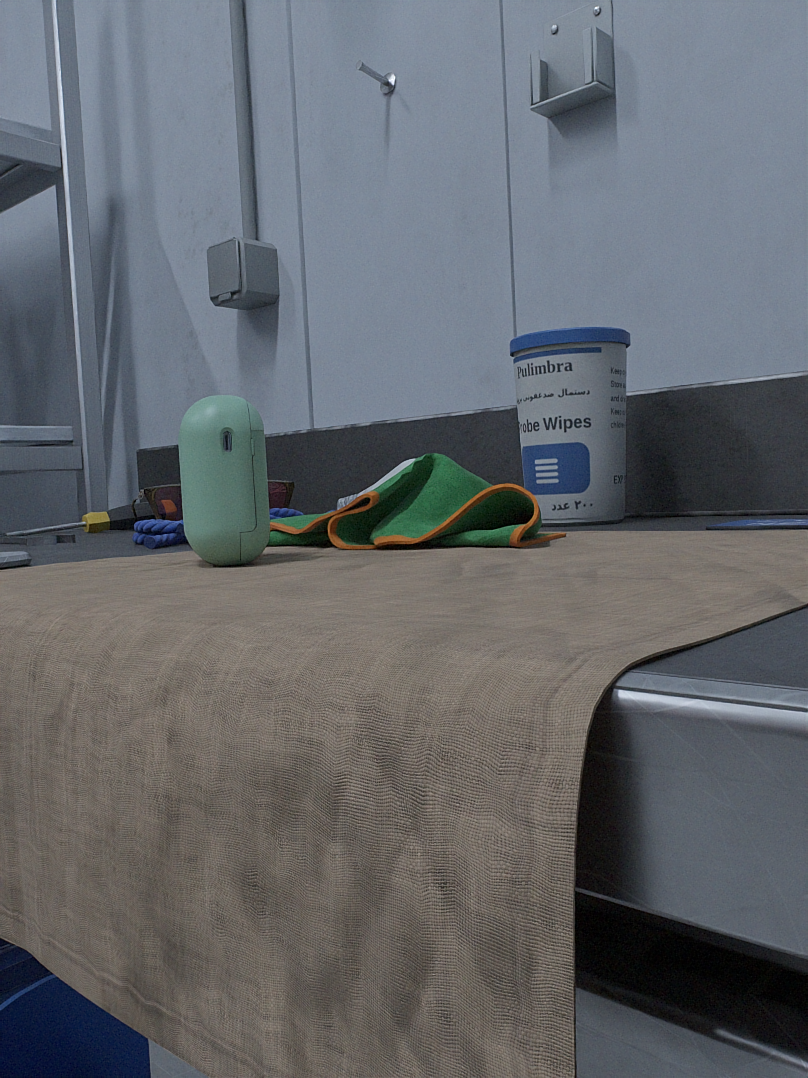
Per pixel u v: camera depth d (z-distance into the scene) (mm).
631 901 157
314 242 1077
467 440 842
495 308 913
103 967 254
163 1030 236
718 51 747
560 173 853
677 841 150
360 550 497
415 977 174
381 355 1020
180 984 229
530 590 278
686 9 762
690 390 696
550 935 153
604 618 216
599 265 833
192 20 1196
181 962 227
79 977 264
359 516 528
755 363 747
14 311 1581
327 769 189
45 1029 887
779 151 721
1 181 1372
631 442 732
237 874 210
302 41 1065
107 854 247
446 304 953
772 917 141
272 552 517
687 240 777
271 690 205
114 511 1024
